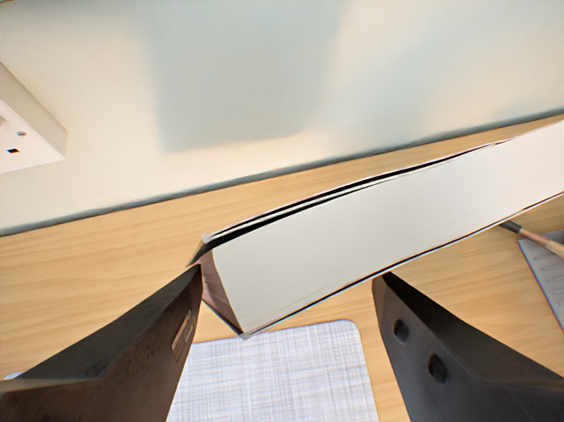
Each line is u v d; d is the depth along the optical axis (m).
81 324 0.414
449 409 0.078
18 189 0.419
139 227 0.459
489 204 0.103
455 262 0.408
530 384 0.060
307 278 0.086
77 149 0.381
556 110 0.496
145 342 0.085
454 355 0.075
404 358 0.099
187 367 0.384
